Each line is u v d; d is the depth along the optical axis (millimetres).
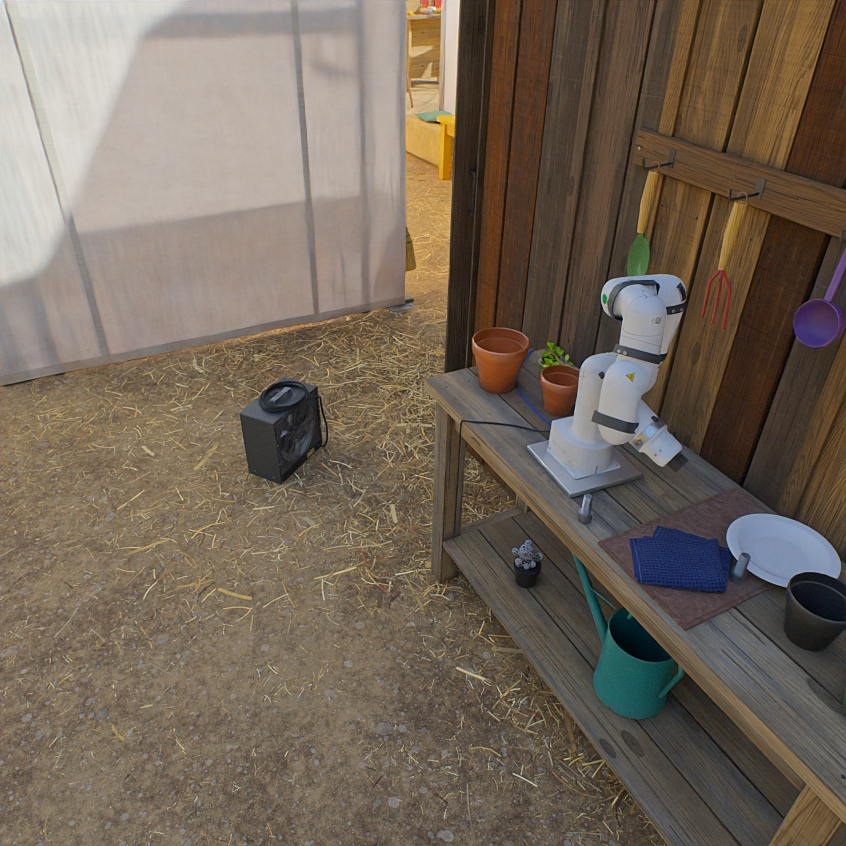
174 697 2028
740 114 1457
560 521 1566
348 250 3830
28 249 3114
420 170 6593
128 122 3035
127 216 3225
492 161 2291
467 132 2523
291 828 1738
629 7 1640
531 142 2091
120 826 1735
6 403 3257
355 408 3277
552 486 1648
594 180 1889
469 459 2974
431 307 4178
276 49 3160
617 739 1733
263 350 3713
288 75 3239
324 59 3271
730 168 1482
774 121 1394
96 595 2332
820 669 1246
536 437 1808
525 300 2327
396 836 1727
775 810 1598
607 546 1483
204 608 2296
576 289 2071
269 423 2654
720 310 1628
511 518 2382
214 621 2254
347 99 3411
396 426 3163
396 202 3816
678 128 1600
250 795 1803
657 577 1390
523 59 2029
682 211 1649
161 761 1872
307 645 2184
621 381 1354
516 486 1804
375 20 3286
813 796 1134
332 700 2030
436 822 1756
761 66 1390
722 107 1486
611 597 2106
